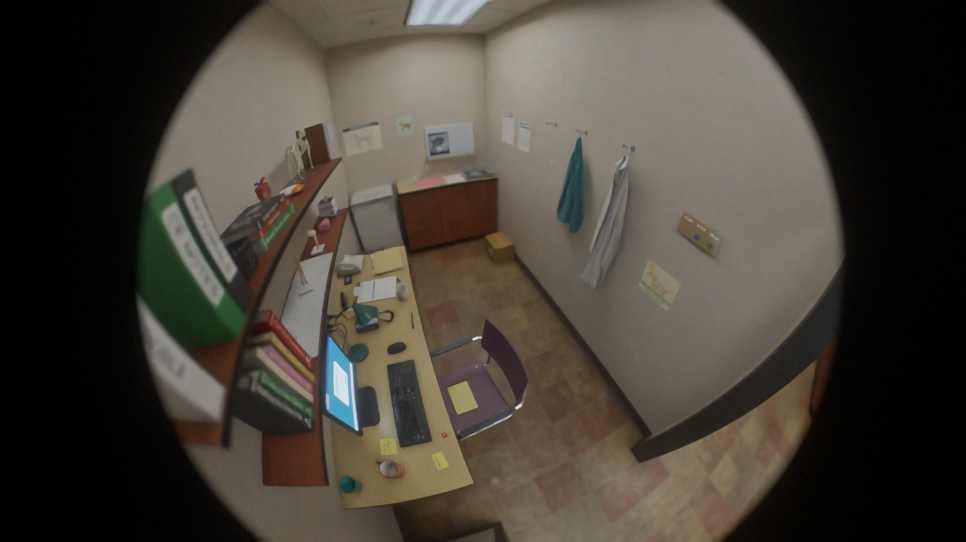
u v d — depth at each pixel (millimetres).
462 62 2185
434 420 955
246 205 621
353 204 2392
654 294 1216
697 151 745
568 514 1015
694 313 965
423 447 852
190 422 129
